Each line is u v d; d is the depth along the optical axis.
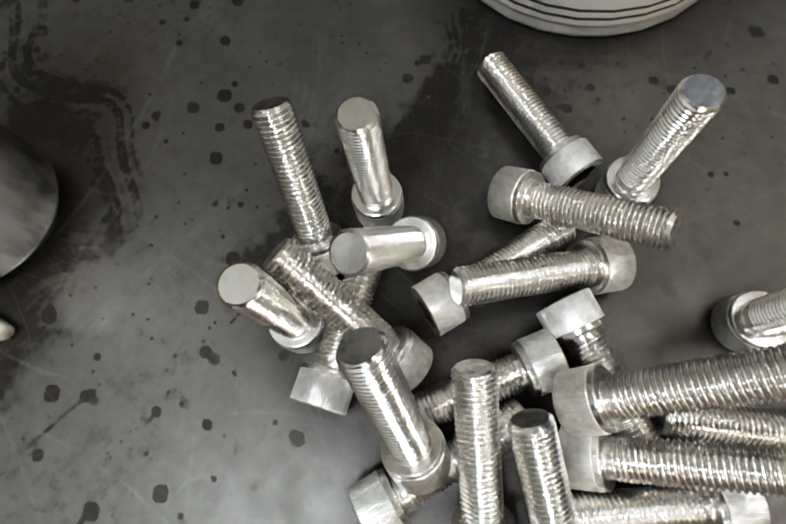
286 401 0.155
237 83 0.193
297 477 0.148
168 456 0.153
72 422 0.158
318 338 0.152
